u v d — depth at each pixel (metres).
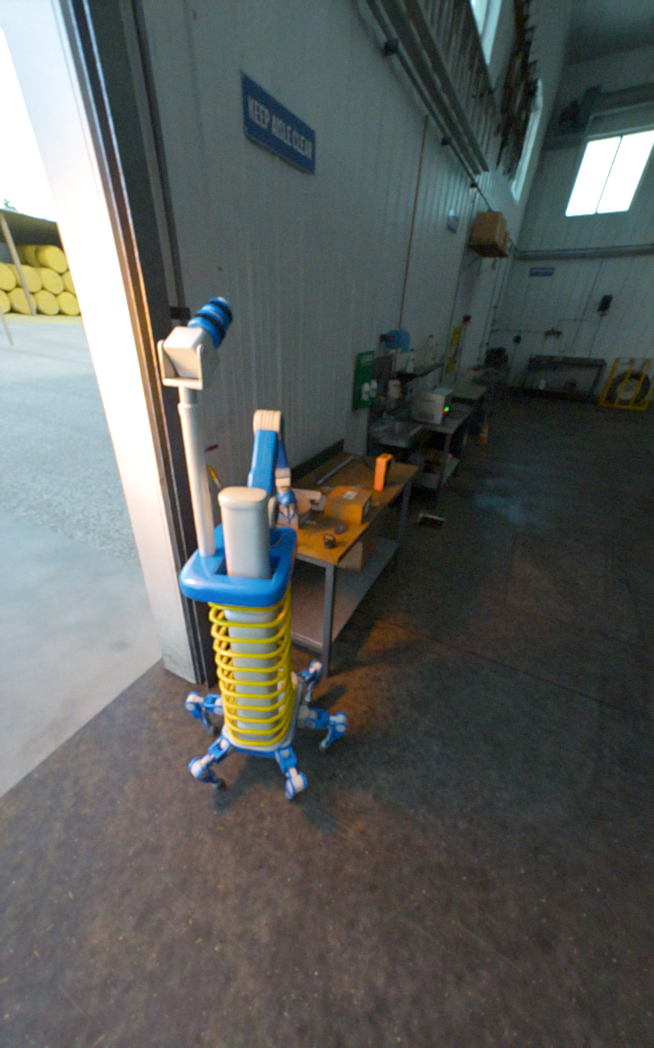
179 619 1.944
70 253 1.285
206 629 1.977
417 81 2.526
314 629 2.240
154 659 2.295
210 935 1.338
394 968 1.296
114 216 1.179
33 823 1.591
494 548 3.533
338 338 2.605
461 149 3.684
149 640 2.420
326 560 1.803
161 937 1.334
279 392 2.178
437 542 3.584
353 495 2.094
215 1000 1.233
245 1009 1.221
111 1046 1.172
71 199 1.197
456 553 3.435
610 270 8.688
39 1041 1.181
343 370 2.829
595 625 2.710
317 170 1.993
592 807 1.723
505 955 1.338
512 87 4.423
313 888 1.441
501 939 1.367
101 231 1.194
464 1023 1.223
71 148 1.127
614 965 1.347
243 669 1.365
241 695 1.435
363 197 2.466
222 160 1.490
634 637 2.628
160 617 2.024
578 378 9.680
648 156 7.958
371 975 1.282
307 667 2.294
